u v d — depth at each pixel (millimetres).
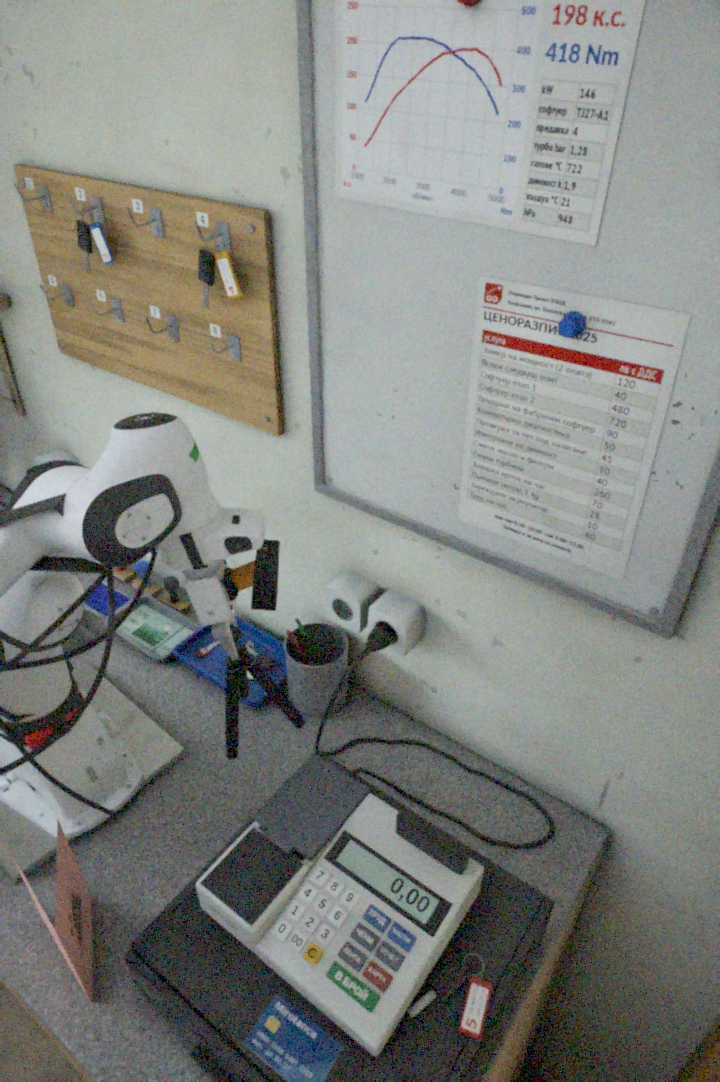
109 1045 804
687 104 559
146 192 959
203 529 827
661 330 649
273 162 832
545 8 584
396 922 769
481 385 789
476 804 1052
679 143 574
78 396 1340
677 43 544
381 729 1161
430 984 762
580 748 986
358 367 883
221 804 1049
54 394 1390
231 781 1081
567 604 881
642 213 614
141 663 1275
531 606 917
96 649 1302
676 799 925
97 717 1059
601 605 828
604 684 906
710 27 528
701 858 948
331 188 786
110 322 1146
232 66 804
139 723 1149
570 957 1244
